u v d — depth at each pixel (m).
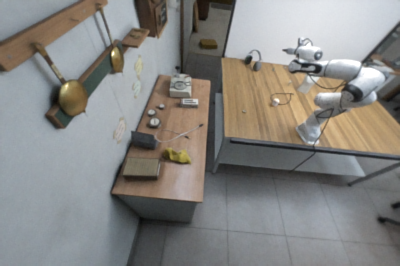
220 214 1.671
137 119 1.167
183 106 1.328
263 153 1.919
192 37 4.170
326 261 1.520
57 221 0.547
